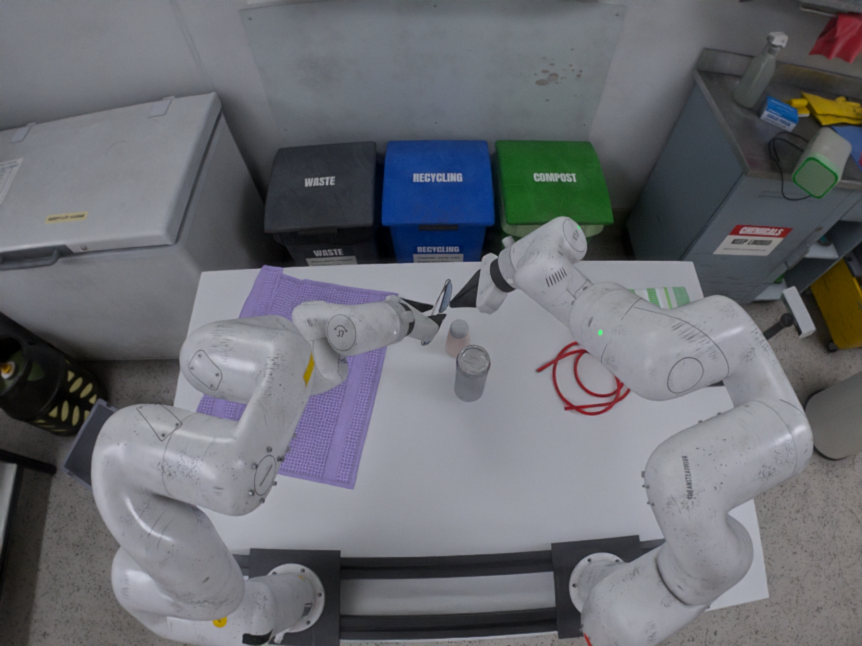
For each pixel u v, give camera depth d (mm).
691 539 344
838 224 1547
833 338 1804
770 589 1460
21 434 1664
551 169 1446
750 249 1486
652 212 1762
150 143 1194
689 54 1284
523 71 1369
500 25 1223
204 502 368
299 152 1482
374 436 971
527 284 629
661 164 1653
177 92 1349
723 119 1214
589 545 837
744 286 1724
